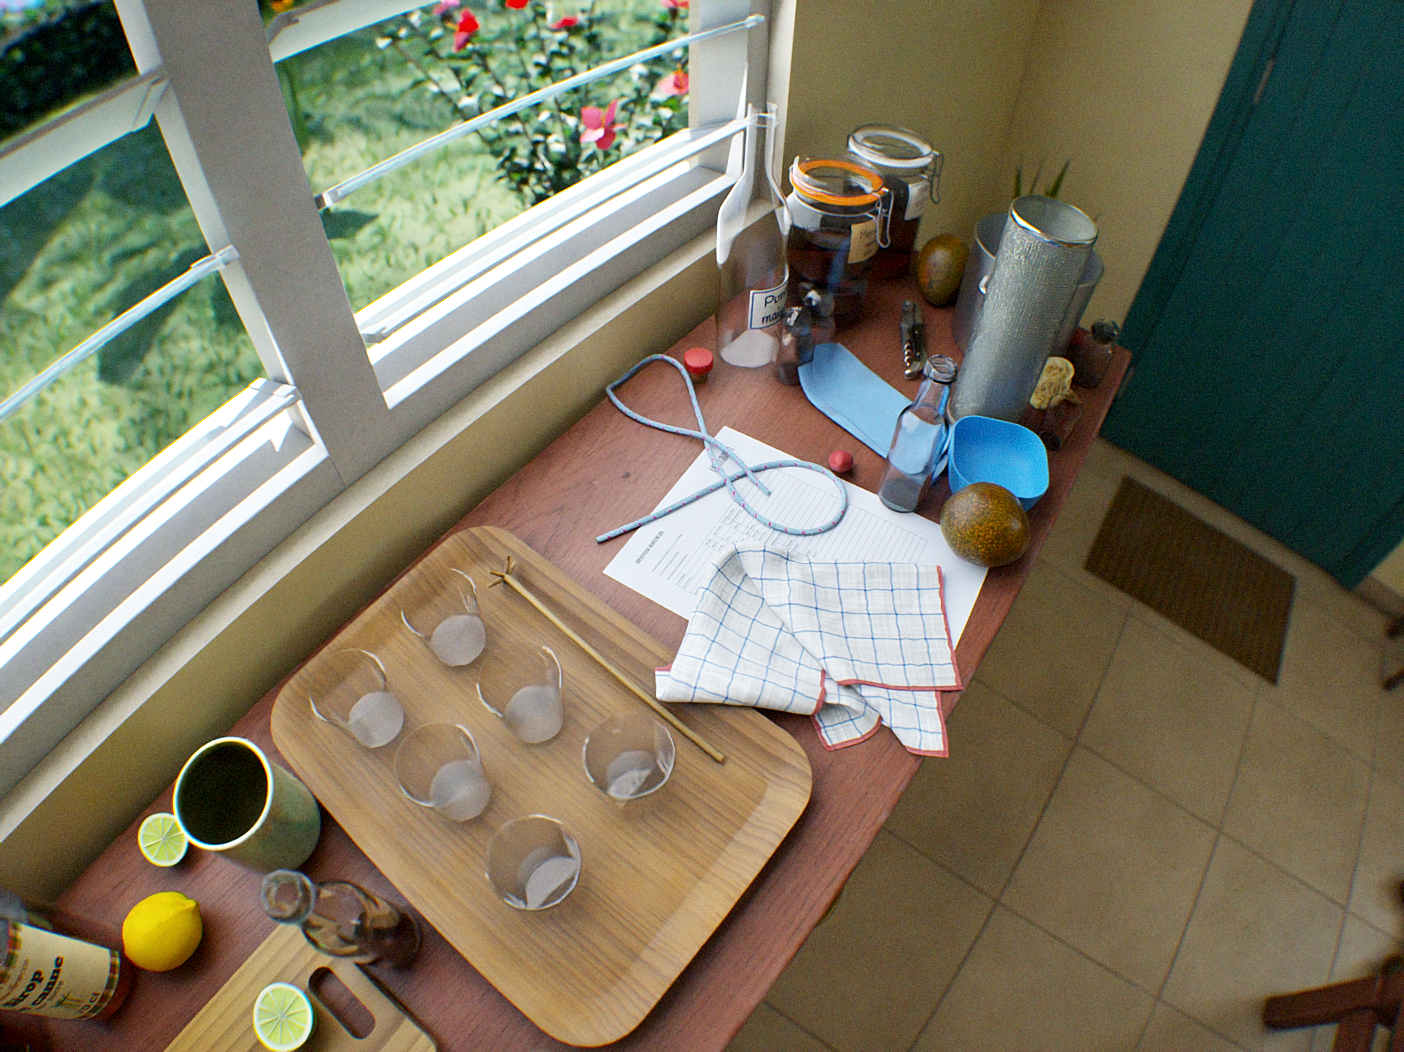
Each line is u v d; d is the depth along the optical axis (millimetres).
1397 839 1221
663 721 553
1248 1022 1031
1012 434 711
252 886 453
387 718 544
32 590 388
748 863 471
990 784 1382
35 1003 302
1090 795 1358
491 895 465
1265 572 1702
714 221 865
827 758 539
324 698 551
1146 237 1557
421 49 4126
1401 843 1214
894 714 547
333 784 498
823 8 747
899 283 926
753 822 504
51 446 1892
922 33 979
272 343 476
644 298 778
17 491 1816
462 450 661
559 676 574
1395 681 1438
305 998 380
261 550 548
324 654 558
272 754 520
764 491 694
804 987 1146
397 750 528
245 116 366
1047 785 1376
